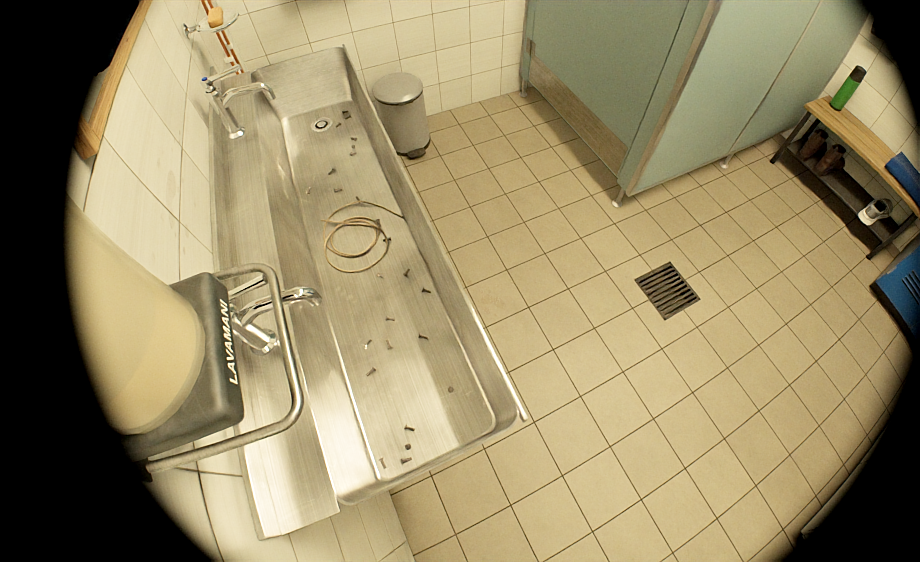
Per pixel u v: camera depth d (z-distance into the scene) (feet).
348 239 3.149
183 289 0.997
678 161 5.756
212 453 0.844
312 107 4.086
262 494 1.529
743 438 4.256
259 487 1.535
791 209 6.370
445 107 7.442
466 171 6.595
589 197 6.345
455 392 2.493
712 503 3.855
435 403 2.448
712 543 3.611
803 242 5.964
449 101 7.375
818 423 4.319
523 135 7.171
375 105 6.686
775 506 3.787
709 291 5.403
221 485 1.331
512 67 7.430
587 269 5.555
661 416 4.418
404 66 6.362
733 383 4.645
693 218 6.165
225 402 0.852
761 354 4.867
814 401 4.486
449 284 2.457
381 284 2.924
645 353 4.865
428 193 6.284
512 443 4.225
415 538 3.641
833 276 5.597
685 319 5.147
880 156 5.297
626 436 4.287
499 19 6.475
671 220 6.125
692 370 4.743
